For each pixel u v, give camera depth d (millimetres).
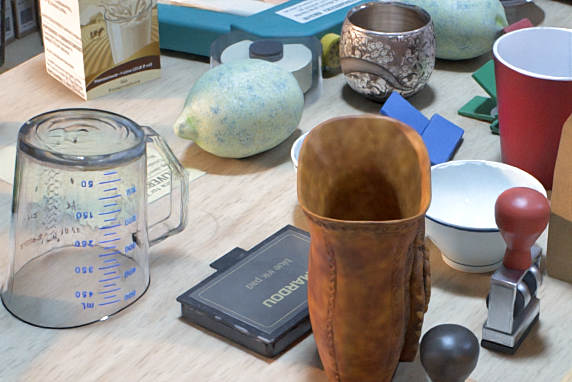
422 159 771
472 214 940
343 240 711
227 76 984
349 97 1114
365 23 1111
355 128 791
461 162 932
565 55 1011
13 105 1087
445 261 921
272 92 989
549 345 854
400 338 766
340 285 736
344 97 1114
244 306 846
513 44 997
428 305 883
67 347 831
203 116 983
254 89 983
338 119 788
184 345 838
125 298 856
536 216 794
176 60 1161
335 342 759
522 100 957
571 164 859
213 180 998
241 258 889
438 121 1050
